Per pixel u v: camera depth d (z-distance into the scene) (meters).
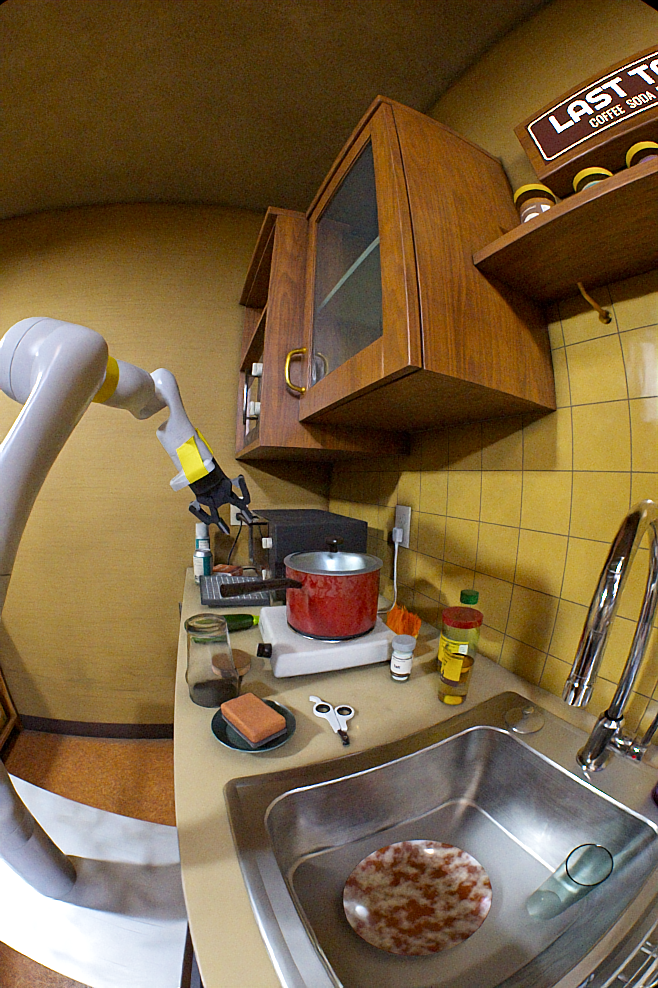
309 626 0.598
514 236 0.306
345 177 0.510
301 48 0.345
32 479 0.214
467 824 0.326
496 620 0.590
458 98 0.447
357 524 0.961
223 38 0.265
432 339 0.362
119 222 0.997
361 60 0.392
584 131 0.190
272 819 0.262
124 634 1.166
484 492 0.640
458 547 0.712
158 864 0.239
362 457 1.067
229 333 1.252
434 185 0.359
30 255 0.850
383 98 0.314
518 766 0.327
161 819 0.751
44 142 0.434
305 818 0.296
